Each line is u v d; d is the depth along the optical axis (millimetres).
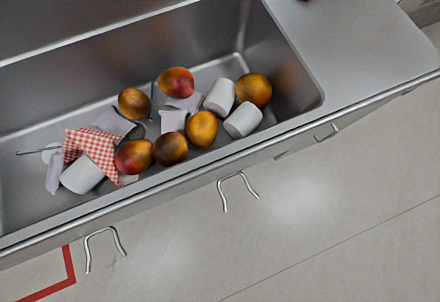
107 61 662
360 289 1182
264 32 639
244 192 1343
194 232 1281
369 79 512
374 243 1247
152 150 680
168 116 754
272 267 1221
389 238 1253
